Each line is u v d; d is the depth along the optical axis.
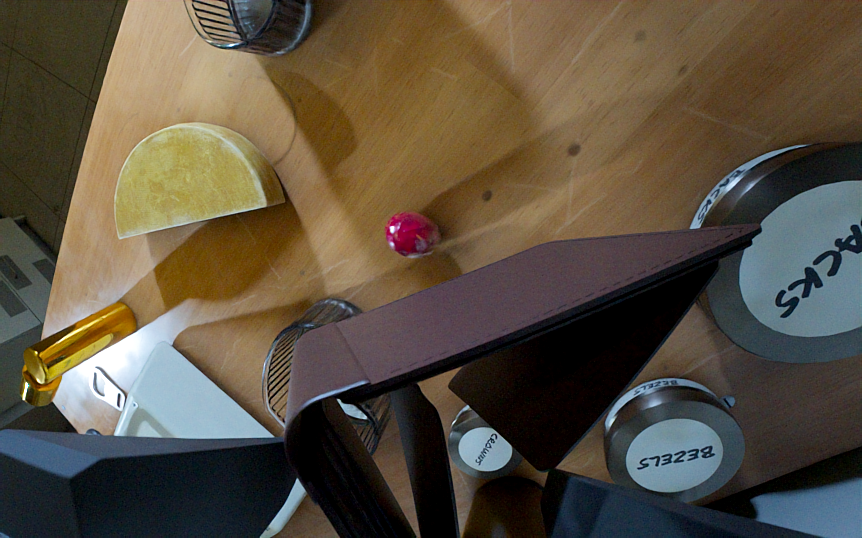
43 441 0.061
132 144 0.315
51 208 1.896
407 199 0.201
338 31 0.181
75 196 0.390
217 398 0.352
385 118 0.189
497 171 0.162
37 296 1.764
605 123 0.117
